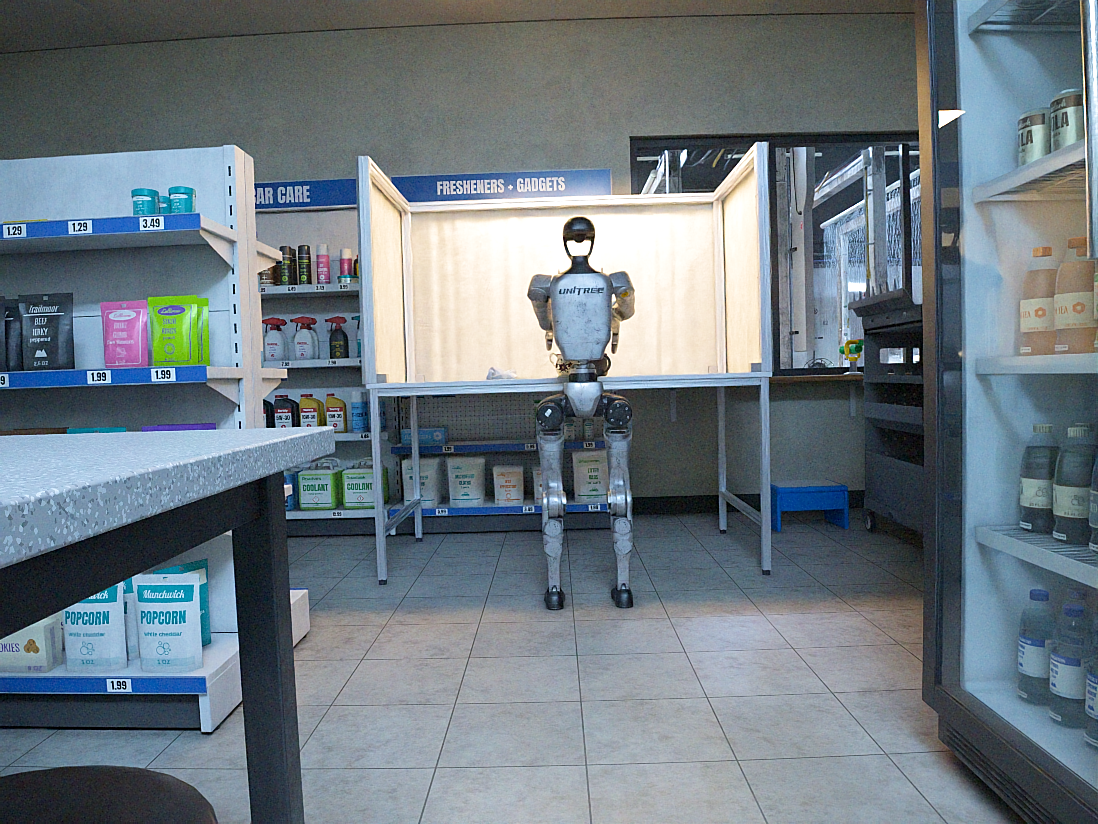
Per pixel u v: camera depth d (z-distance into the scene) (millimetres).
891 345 3543
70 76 4156
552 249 3650
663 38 4100
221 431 735
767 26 4089
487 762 1529
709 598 2611
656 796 1382
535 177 4034
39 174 1906
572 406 2517
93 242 1819
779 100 4108
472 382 2857
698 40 4098
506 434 4154
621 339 3667
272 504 699
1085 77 883
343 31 4123
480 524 3838
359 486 3841
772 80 4103
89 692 1654
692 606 2528
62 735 1670
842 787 1383
